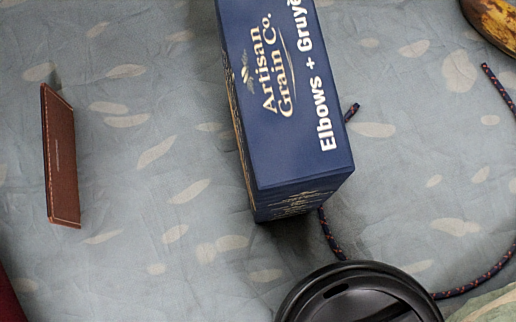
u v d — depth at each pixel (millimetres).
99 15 489
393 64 484
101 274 450
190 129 472
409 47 487
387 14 492
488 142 473
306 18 267
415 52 486
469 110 478
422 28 490
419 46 487
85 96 476
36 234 455
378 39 488
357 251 456
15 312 389
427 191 465
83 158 466
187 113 474
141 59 482
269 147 257
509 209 463
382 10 493
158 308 446
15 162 465
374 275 300
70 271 450
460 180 467
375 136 473
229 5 269
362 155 470
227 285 450
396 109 477
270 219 434
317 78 262
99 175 464
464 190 466
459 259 456
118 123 472
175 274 451
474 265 455
